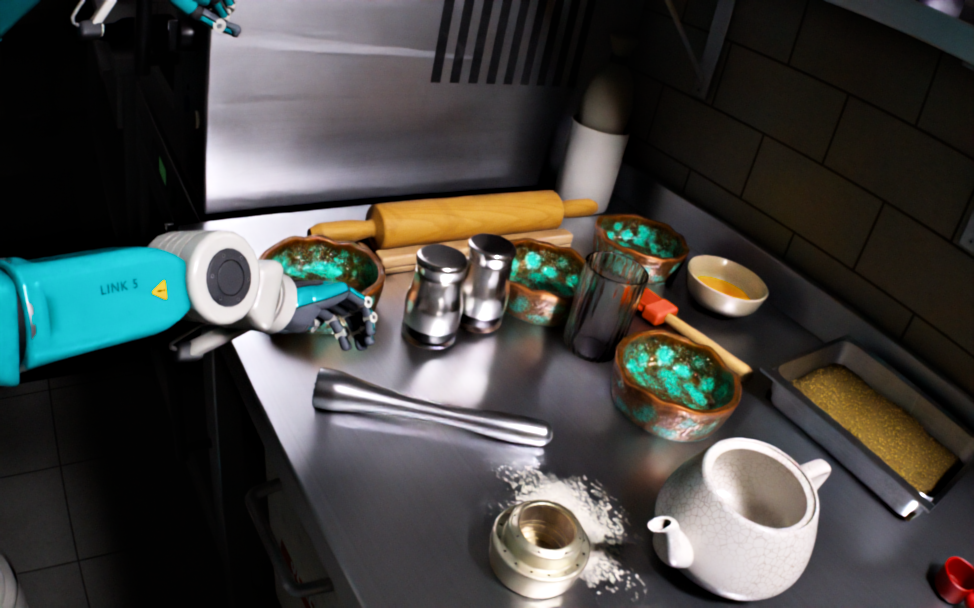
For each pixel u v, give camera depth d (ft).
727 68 3.007
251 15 2.381
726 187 3.146
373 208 2.572
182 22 2.440
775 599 1.596
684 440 2.060
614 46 3.042
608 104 3.104
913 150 2.334
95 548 4.416
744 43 2.899
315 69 2.646
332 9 2.536
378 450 1.810
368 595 1.433
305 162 2.861
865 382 2.501
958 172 2.189
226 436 3.054
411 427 1.908
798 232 2.858
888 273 2.521
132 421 5.529
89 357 6.026
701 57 3.118
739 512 1.799
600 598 1.534
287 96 2.649
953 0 1.636
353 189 3.067
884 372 2.441
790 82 2.746
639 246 3.150
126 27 4.767
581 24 3.199
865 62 2.426
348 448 1.794
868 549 1.786
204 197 2.702
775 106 2.836
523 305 2.420
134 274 1.144
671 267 2.857
